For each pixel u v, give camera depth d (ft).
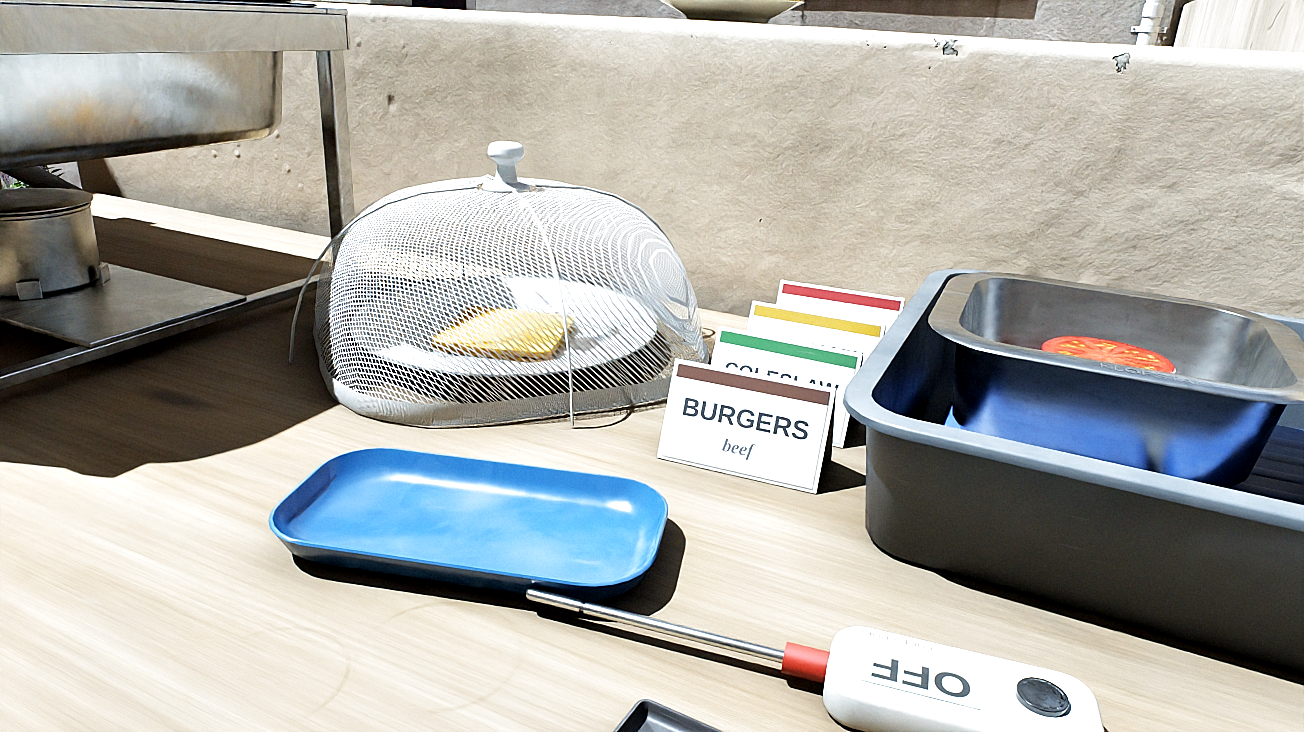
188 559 1.264
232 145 3.233
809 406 1.535
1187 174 1.956
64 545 1.282
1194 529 1.124
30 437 1.583
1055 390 1.376
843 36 2.194
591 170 2.607
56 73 1.716
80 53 1.663
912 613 1.227
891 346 1.522
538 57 2.569
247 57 2.092
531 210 1.832
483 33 2.627
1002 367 1.398
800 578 1.292
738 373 1.581
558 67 2.550
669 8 14.595
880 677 1.015
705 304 2.570
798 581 1.285
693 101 2.399
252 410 1.730
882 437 1.283
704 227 2.499
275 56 2.165
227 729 0.975
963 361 1.458
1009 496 1.218
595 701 1.041
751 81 2.314
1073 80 2.001
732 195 2.433
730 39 2.304
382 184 2.982
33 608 1.149
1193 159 1.943
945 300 1.590
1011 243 2.163
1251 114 1.873
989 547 1.264
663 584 1.263
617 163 2.560
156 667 1.059
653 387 1.844
